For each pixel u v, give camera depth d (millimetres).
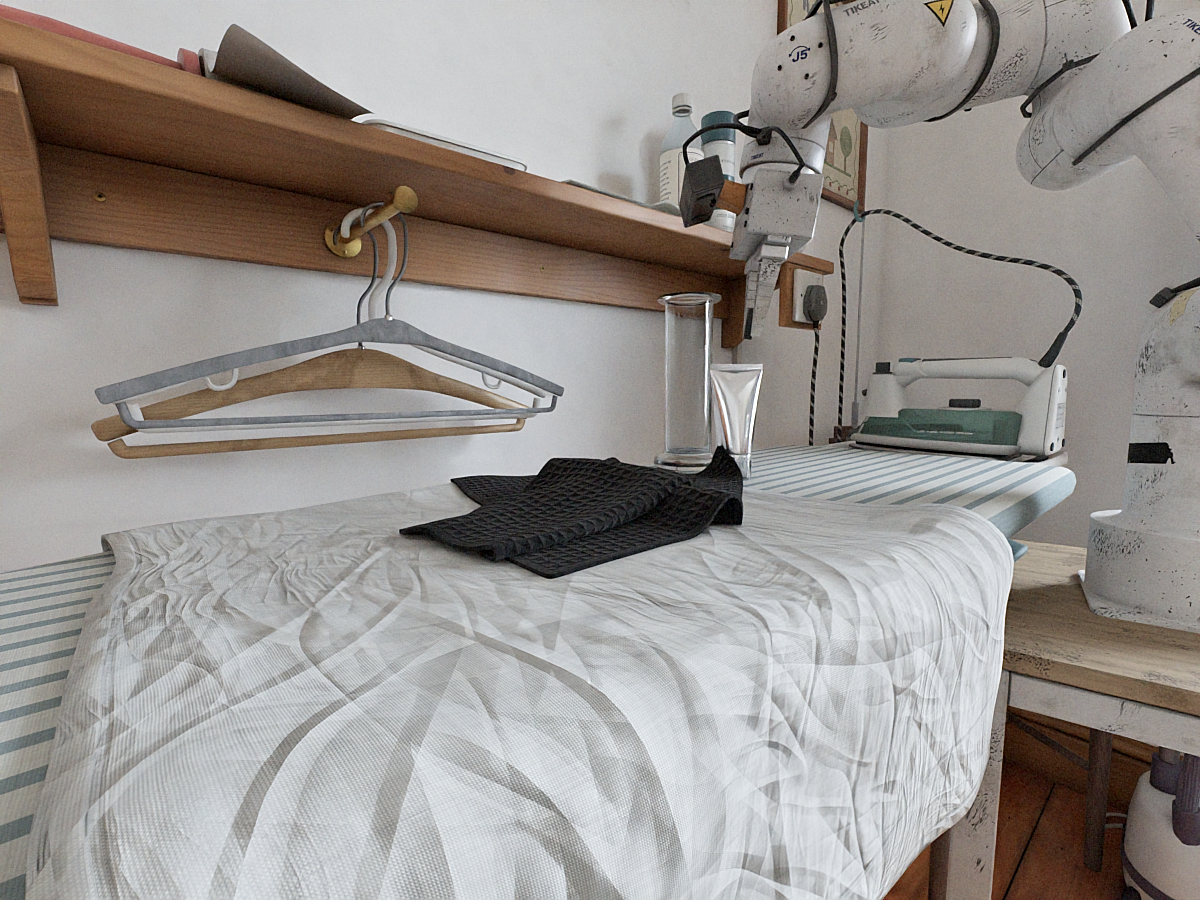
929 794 308
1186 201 372
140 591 263
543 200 599
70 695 174
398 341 523
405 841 124
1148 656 409
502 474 779
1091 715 395
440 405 709
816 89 453
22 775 144
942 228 1427
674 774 166
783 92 461
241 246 540
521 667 185
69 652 211
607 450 908
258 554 325
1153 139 371
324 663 195
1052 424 725
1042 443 727
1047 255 1274
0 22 327
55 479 480
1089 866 1091
